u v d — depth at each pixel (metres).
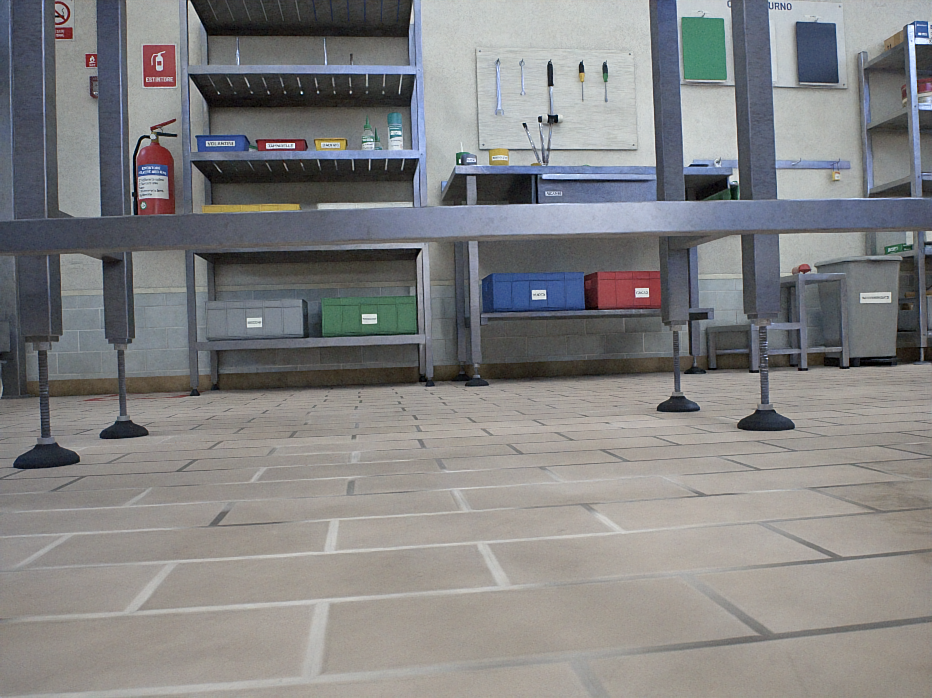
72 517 0.805
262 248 3.105
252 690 0.379
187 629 0.467
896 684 0.357
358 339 3.158
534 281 3.228
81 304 3.443
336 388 3.296
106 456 1.294
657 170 1.780
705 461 1.034
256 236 0.896
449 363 3.661
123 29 1.609
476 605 0.496
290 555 0.633
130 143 3.472
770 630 0.433
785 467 0.962
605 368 3.758
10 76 3.322
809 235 3.901
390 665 0.406
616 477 0.941
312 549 0.650
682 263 1.748
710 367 3.784
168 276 3.498
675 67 1.743
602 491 0.857
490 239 0.928
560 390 2.643
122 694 0.377
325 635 0.452
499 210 0.912
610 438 1.314
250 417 1.983
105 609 0.507
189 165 3.066
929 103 3.552
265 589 0.543
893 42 3.848
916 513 0.690
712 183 3.381
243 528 0.735
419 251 3.326
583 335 3.744
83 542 0.694
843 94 3.923
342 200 3.597
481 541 0.658
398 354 3.630
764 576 0.531
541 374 3.717
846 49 3.924
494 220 0.911
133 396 3.195
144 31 3.475
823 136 3.909
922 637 0.410
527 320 3.708
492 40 3.684
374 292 3.613
